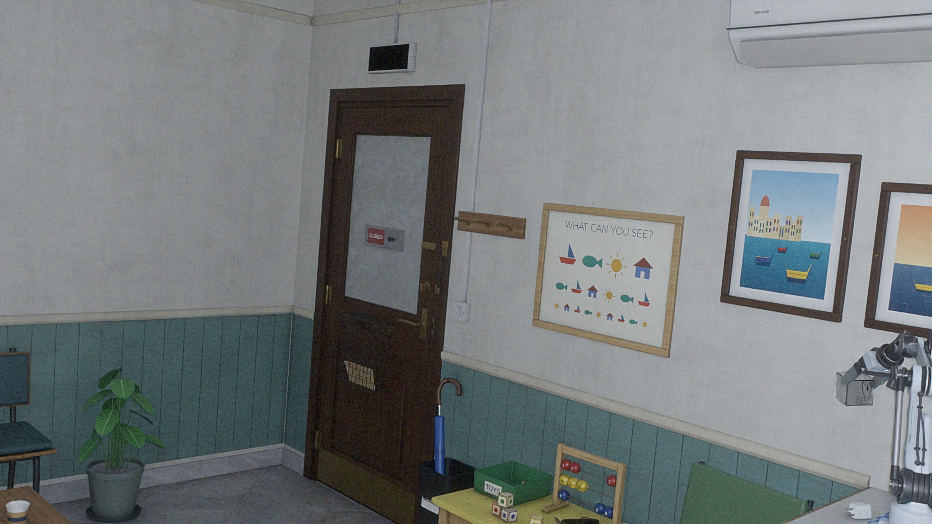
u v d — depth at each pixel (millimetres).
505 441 3834
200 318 4722
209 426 4837
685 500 3028
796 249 2859
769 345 2937
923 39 2416
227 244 4783
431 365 4182
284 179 4972
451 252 4104
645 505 3293
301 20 4902
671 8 3221
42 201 4114
